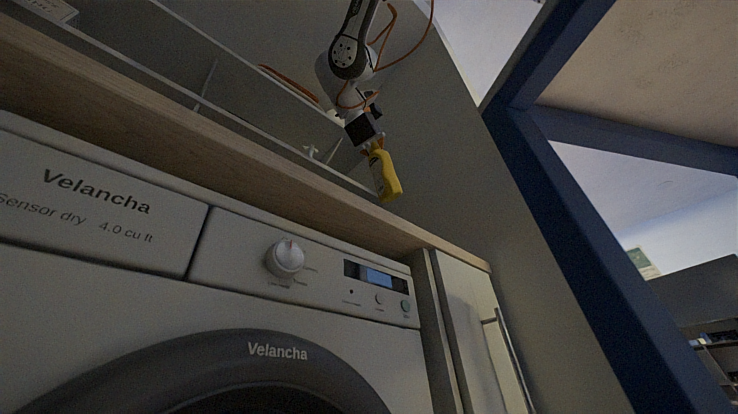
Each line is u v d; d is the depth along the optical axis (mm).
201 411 233
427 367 489
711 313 2876
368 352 410
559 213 230
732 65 310
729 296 2803
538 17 274
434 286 553
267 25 1388
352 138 848
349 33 664
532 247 675
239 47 1464
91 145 304
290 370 279
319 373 295
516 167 281
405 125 1298
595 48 290
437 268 574
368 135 823
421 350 484
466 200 876
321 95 1696
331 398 297
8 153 254
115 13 930
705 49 295
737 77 322
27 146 265
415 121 1247
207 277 313
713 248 3406
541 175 251
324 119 1284
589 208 230
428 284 551
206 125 357
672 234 3720
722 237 3383
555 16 256
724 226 3402
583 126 333
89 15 932
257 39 1437
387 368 418
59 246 247
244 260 351
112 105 312
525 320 631
